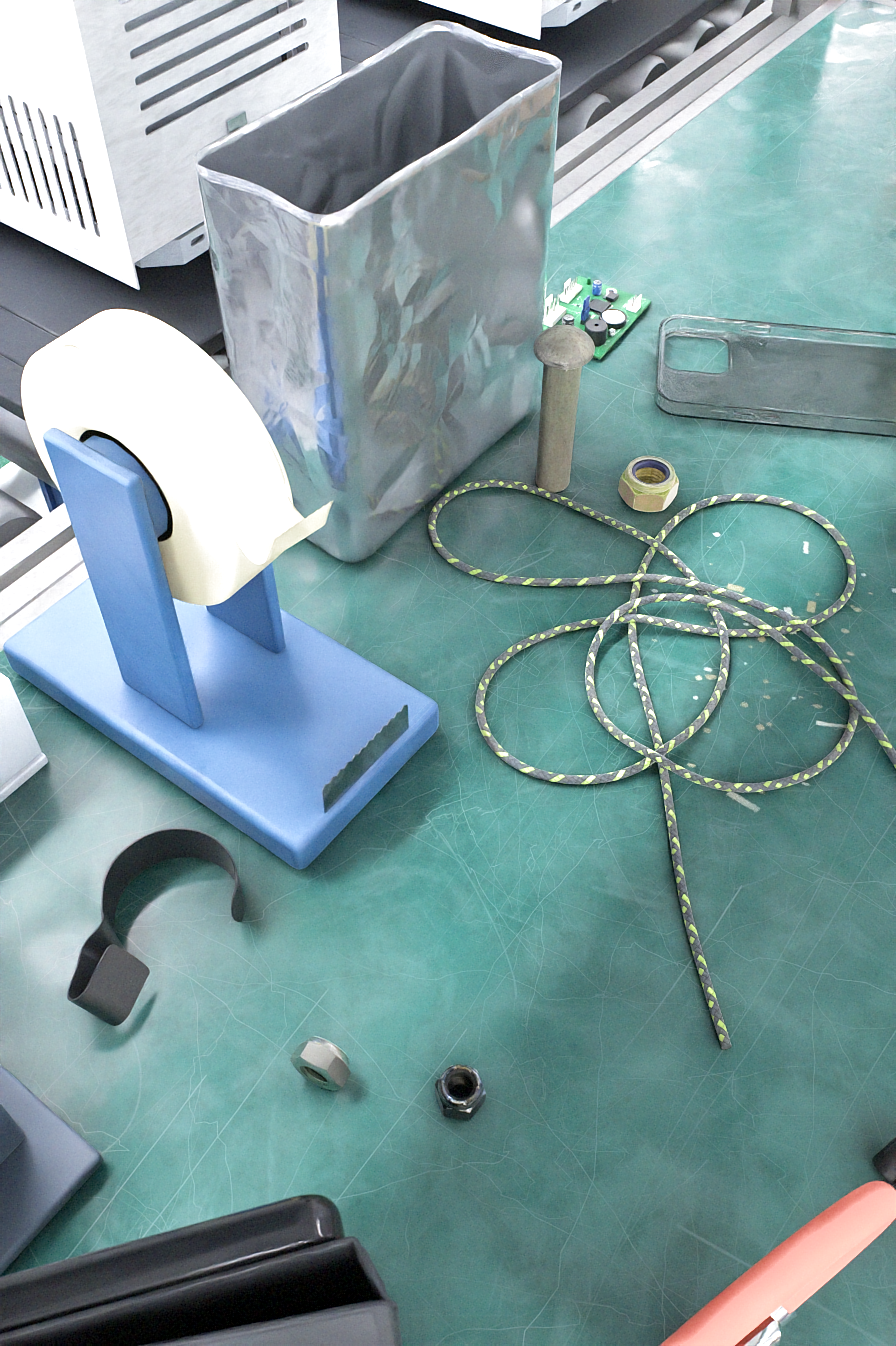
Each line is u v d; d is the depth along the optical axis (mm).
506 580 529
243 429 362
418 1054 398
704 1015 407
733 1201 369
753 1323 250
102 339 358
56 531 573
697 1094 390
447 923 428
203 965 417
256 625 472
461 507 562
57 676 472
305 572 536
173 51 577
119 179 588
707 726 483
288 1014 406
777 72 840
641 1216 366
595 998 410
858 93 821
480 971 416
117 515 378
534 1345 344
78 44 538
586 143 807
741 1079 393
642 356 636
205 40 590
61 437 374
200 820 454
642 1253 360
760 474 578
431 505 563
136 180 596
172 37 592
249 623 475
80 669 474
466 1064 396
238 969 416
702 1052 399
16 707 443
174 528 386
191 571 398
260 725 457
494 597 527
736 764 471
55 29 541
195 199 634
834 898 435
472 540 549
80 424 381
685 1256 359
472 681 497
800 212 725
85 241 633
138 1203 368
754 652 507
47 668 475
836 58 854
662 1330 347
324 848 442
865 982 414
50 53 553
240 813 435
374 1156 377
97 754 473
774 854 446
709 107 808
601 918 429
